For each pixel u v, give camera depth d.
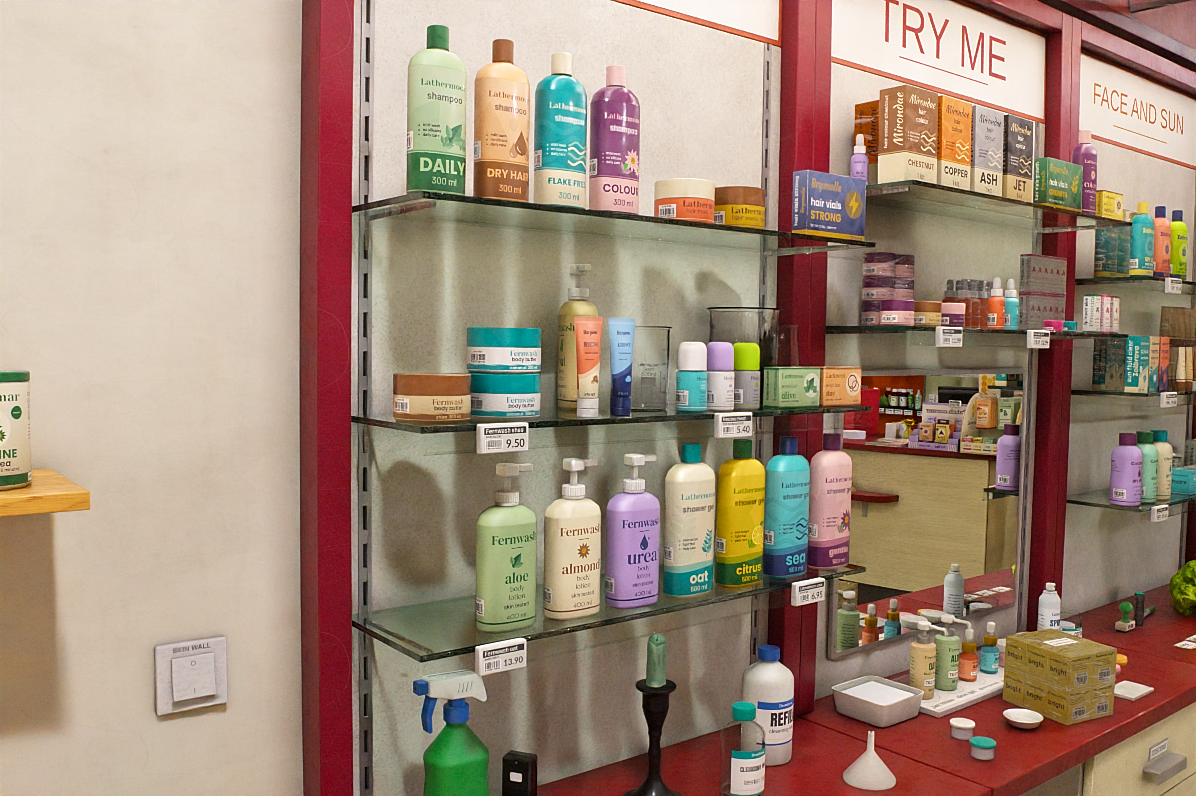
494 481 1.462
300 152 1.280
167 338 1.196
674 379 1.664
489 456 1.454
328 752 1.284
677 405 1.451
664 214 1.429
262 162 1.254
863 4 1.909
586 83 1.523
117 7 1.140
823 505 1.628
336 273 1.258
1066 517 2.492
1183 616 2.536
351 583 1.293
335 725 1.288
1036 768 1.621
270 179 1.262
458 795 1.277
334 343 1.262
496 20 1.422
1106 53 2.456
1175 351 2.684
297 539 1.309
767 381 1.556
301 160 1.277
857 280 1.939
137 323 1.174
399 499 1.370
